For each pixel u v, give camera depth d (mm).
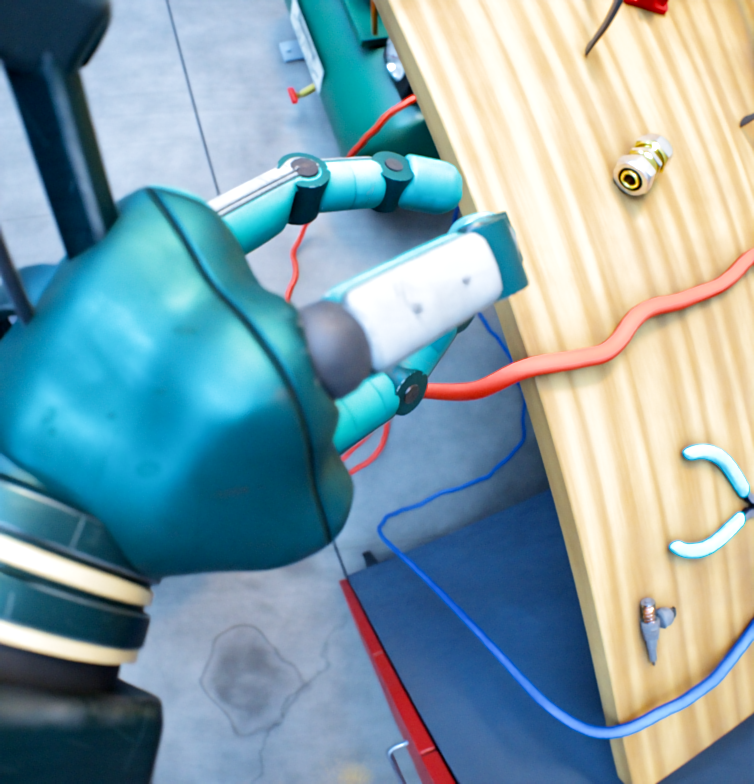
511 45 262
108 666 79
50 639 66
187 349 77
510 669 363
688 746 269
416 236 1090
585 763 327
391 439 1057
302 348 82
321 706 997
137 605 87
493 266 108
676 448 271
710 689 253
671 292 276
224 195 139
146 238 81
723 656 277
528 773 338
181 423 75
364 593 826
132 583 85
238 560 94
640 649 262
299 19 785
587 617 268
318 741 990
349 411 157
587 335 260
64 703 65
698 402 277
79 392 76
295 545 100
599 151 270
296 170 151
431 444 1075
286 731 977
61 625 68
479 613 638
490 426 1105
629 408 264
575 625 527
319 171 155
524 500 1016
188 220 86
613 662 257
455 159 252
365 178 162
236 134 1017
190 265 83
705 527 275
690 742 270
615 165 272
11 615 63
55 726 62
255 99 1028
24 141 914
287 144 1039
